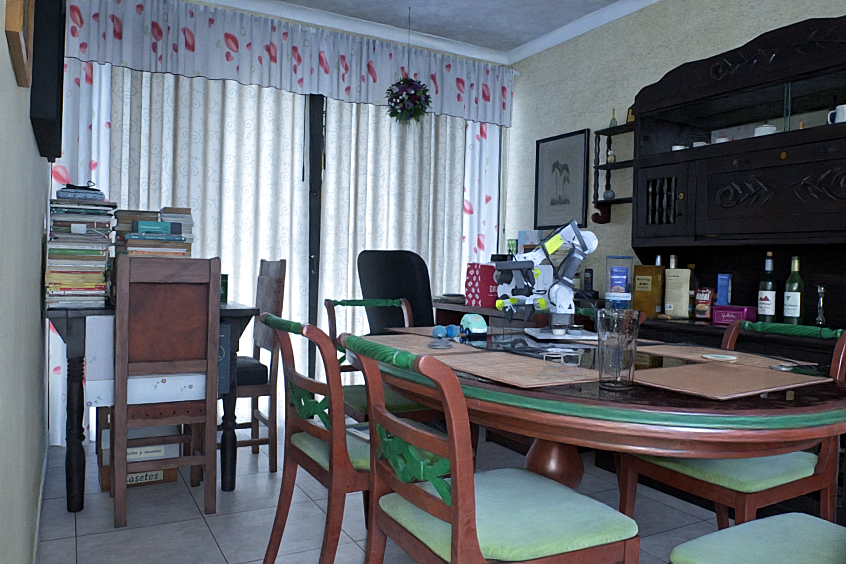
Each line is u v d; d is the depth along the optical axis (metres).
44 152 2.073
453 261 4.386
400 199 4.199
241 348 3.687
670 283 3.033
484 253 4.577
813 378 1.439
